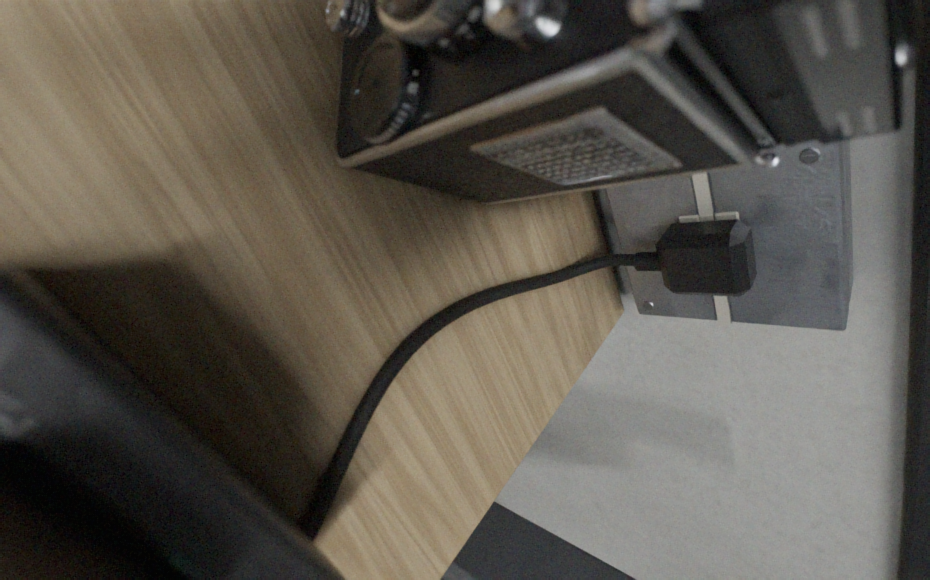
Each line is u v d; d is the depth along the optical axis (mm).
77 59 108
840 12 60
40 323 69
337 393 160
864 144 200
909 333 230
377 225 170
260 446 141
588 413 455
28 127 102
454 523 203
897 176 199
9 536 57
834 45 68
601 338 297
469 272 206
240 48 134
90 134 110
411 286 183
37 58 103
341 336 161
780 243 202
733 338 298
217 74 130
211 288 130
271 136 141
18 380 67
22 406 68
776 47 69
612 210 251
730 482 376
